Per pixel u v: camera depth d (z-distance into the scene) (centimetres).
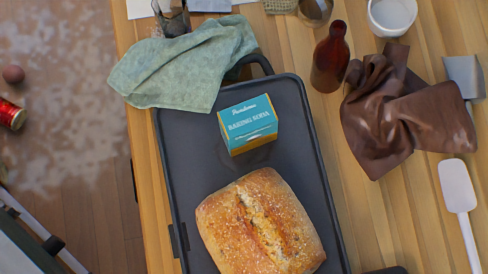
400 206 135.1
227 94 135.4
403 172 136.7
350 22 144.5
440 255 132.8
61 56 240.9
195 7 145.2
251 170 131.7
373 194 135.8
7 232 134.3
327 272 126.8
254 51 143.5
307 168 131.5
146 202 136.5
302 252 119.9
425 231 133.9
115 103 236.4
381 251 133.2
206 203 123.5
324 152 138.0
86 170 231.0
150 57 139.3
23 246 133.9
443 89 133.6
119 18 145.9
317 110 140.1
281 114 134.2
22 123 235.1
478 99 136.7
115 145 232.8
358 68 135.1
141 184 137.3
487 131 138.3
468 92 140.2
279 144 132.7
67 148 233.0
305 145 132.6
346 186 136.3
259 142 130.3
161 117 134.5
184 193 130.9
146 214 135.9
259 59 136.2
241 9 145.8
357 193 135.9
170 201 129.6
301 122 133.7
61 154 232.5
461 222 133.0
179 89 133.3
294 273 120.0
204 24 141.0
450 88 133.9
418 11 144.7
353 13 145.0
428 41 143.1
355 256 133.0
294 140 132.9
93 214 227.5
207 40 137.6
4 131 234.9
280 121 133.8
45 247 142.7
